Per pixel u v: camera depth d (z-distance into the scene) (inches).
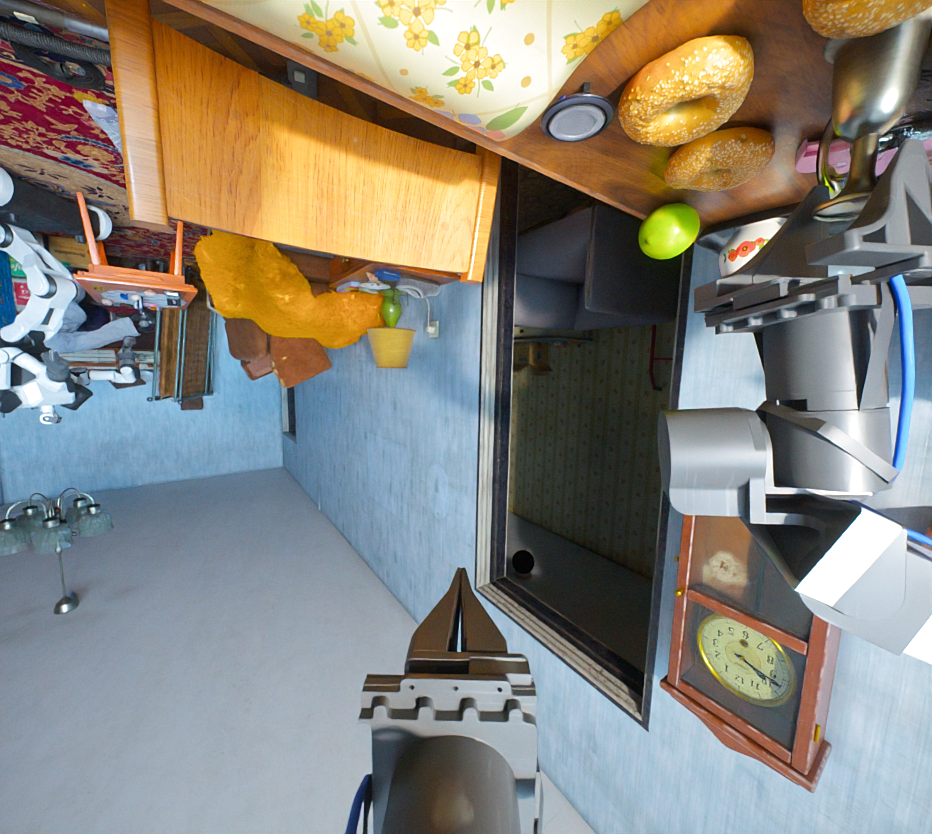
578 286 89.44
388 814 5.88
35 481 169.10
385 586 109.13
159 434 192.99
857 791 30.42
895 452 8.75
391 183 17.45
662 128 11.64
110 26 10.90
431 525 84.85
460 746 6.36
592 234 61.36
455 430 74.65
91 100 55.32
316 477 166.61
